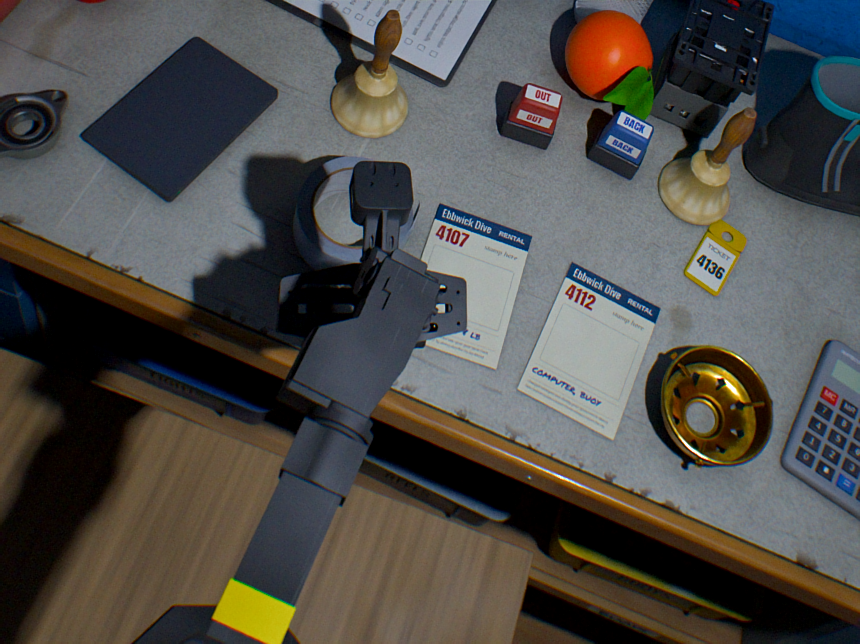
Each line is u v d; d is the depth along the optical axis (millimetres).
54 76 1097
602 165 1192
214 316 994
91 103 1090
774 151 1186
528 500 1371
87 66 1113
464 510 1297
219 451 1099
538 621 1649
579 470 995
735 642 1331
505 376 1027
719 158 1138
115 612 996
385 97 1123
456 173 1145
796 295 1158
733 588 1324
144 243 1018
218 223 1047
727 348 1101
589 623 1665
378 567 1072
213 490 1076
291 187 1089
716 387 1073
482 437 987
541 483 997
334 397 710
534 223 1132
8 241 988
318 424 706
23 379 1094
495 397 1012
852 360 1106
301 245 1035
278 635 636
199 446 1097
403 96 1174
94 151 1060
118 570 1016
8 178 1023
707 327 1109
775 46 1367
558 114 1140
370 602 1052
